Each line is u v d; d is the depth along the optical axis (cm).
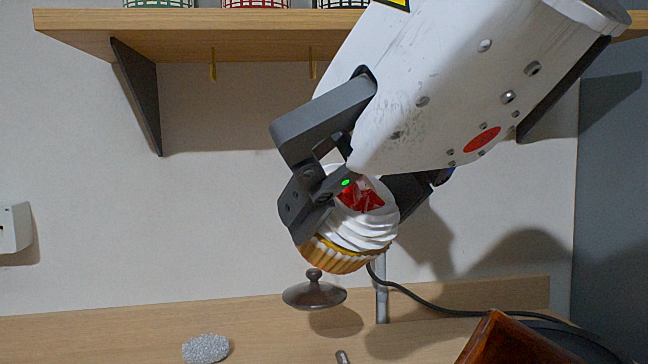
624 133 65.4
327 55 62.3
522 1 13.9
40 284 66.2
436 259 74.6
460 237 74.7
